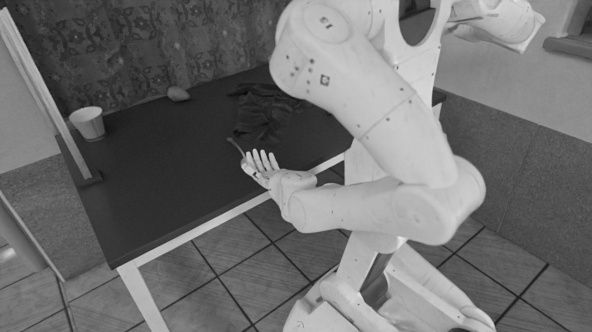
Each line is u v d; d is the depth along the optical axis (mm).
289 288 1628
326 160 1142
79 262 1708
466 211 448
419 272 1213
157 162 1142
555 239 1586
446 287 1163
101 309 1590
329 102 464
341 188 631
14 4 1131
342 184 2181
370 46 467
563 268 1612
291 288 1628
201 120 1342
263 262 1749
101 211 974
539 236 1641
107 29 1299
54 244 1596
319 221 662
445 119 1783
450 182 441
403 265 1238
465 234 1827
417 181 437
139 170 1113
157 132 1289
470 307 1012
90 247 1709
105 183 1070
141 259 895
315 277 1668
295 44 455
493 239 1794
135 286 921
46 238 1563
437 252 1746
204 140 1232
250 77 1633
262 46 1736
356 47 452
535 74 1387
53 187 1488
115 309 1587
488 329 956
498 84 1514
